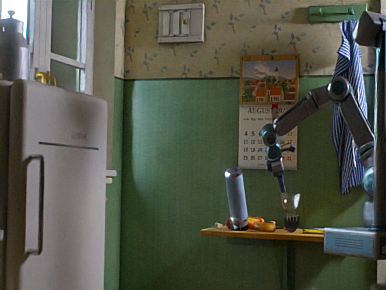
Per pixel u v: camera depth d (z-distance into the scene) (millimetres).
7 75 2624
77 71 4127
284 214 3890
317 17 3851
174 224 4092
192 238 4054
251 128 3958
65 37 4222
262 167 3922
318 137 3845
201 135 4057
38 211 2263
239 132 3979
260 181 3939
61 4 4238
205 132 4050
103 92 4130
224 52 4030
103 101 2743
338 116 3749
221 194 4008
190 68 4092
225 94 4020
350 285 3765
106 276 4041
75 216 2545
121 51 4192
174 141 4108
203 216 4038
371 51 3770
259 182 3941
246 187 3963
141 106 4181
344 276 3776
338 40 3828
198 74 4075
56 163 2424
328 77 3838
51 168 2395
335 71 3746
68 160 2497
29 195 2276
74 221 2538
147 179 4154
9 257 2238
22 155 2248
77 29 4198
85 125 2606
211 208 4024
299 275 3853
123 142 4211
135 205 4173
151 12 4181
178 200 4089
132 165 4187
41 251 2261
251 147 3954
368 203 3072
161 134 4135
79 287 2574
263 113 3939
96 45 4155
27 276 2268
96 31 4158
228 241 3974
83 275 2601
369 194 3093
